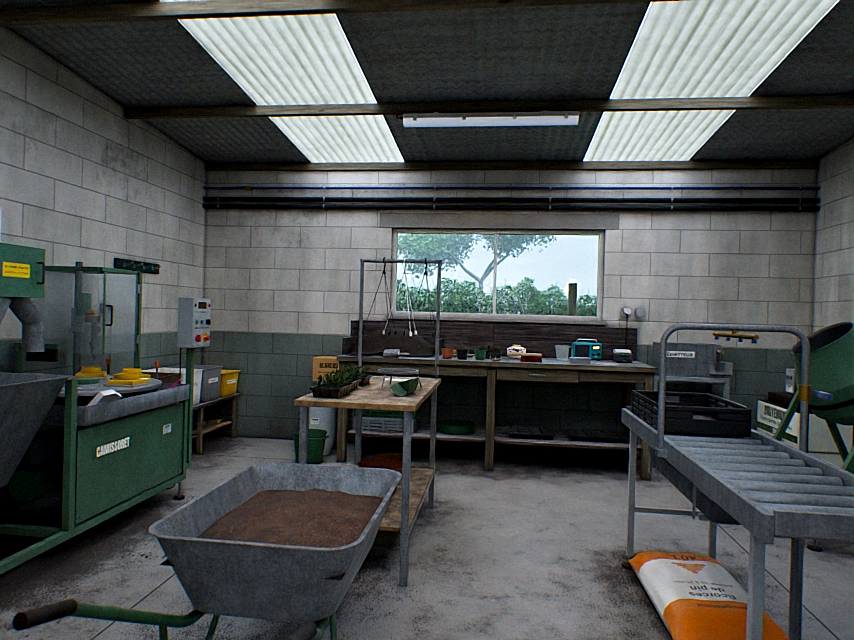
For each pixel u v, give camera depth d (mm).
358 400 2800
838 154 4859
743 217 5257
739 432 2533
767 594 2752
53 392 2806
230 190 5854
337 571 1661
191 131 5063
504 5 2970
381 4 3019
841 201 4797
